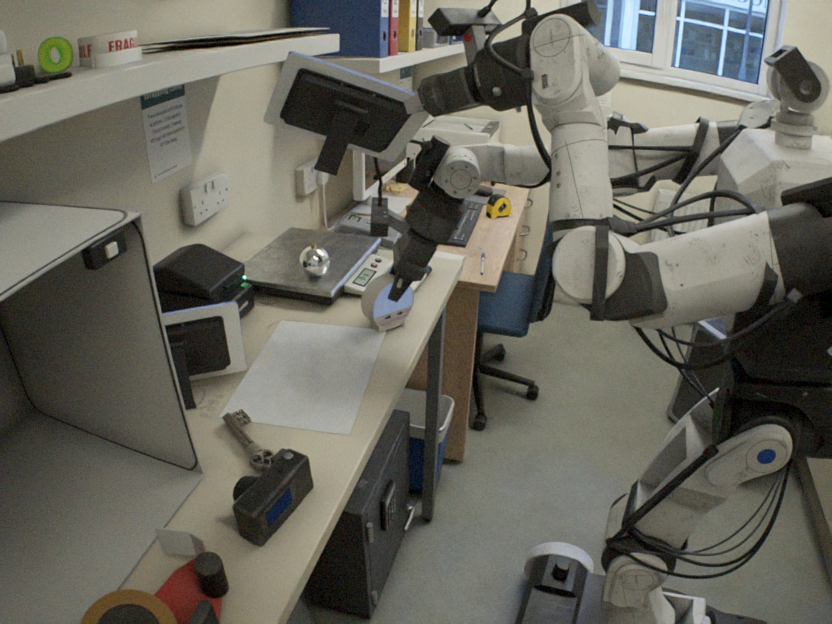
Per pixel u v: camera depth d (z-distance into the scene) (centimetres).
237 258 133.1
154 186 108.0
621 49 244.9
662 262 51.9
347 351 100.2
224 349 88.1
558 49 56.5
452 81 68.3
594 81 62.0
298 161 170.7
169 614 47.4
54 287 62.6
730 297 48.6
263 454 74.9
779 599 142.2
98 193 92.2
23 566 53.9
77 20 76.0
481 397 219.8
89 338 65.1
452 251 179.9
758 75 234.4
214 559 53.6
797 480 187.8
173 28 100.9
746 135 67.1
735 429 75.0
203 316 82.1
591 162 58.3
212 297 99.5
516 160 90.6
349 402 87.9
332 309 113.1
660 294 51.6
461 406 187.2
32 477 66.7
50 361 70.7
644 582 89.8
